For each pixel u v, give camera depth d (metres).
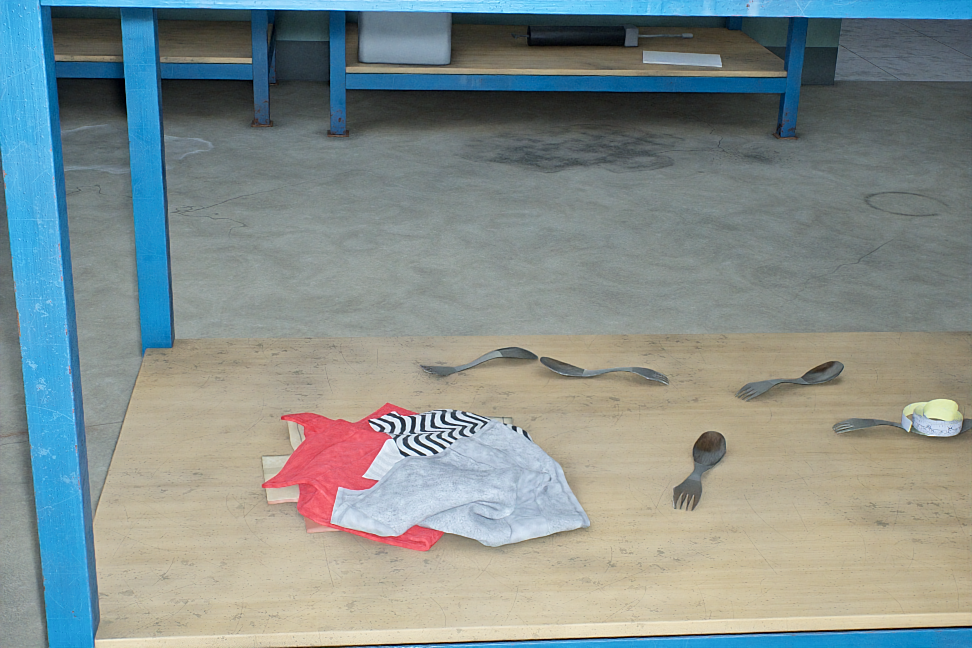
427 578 1.399
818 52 4.407
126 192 3.163
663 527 1.507
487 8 1.105
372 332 2.453
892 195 3.336
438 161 3.485
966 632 1.377
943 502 1.578
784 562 1.449
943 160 3.646
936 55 4.964
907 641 1.374
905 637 1.372
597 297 2.646
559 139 3.722
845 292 2.714
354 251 2.843
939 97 4.337
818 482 1.612
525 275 2.745
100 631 1.299
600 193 3.275
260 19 3.646
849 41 5.163
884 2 1.135
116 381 2.232
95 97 3.986
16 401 2.154
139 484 1.557
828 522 1.528
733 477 1.617
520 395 1.804
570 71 3.682
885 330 2.539
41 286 1.152
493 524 1.471
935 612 1.373
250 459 1.620
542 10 1.110
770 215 3.159
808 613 1.364
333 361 1.885
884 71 4.679
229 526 1.480
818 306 2.640
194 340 1.936
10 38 1.077
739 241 2.981
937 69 4.736
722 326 2.531
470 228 3.005
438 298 2.615
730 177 3.436
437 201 3.176
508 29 4.182
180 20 4.142
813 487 1.601
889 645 1.373
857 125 3.970
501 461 1.563
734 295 2.680
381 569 1.412
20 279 1.148
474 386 1.825
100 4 1.074
